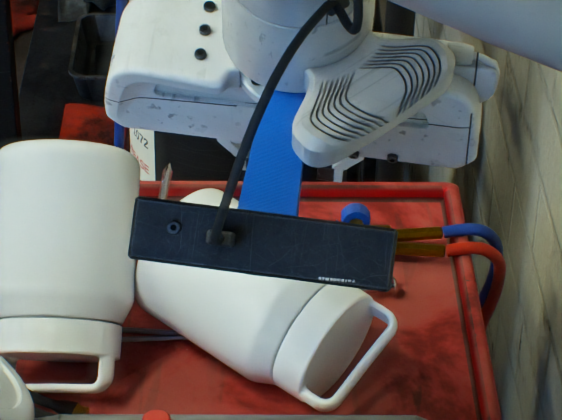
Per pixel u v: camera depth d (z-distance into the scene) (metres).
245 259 0.785
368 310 1.133
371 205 1.340
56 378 1.159
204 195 1.145
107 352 1.112
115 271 1.112
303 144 0.791
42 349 1.092
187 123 0.902
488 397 1.132
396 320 1.128
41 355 1.118
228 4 0.802
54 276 1.092
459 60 0.837
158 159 1.503
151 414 1.030
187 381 1.159
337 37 0.794
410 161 0.905
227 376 1.164
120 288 1.115
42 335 1.093
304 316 1.093
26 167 1.108
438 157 0.897
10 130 2.221
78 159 1.106
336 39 0.795
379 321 1.217
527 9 0.431
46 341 1.093
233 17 0.802
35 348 1.093
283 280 1.098
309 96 0.801
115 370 1.167
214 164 1.474
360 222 1.287
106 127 2.344
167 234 0.787
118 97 0.879
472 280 1.240
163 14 0.865
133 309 1.224
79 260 1.097
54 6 2.690
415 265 1.274
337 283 0.783
